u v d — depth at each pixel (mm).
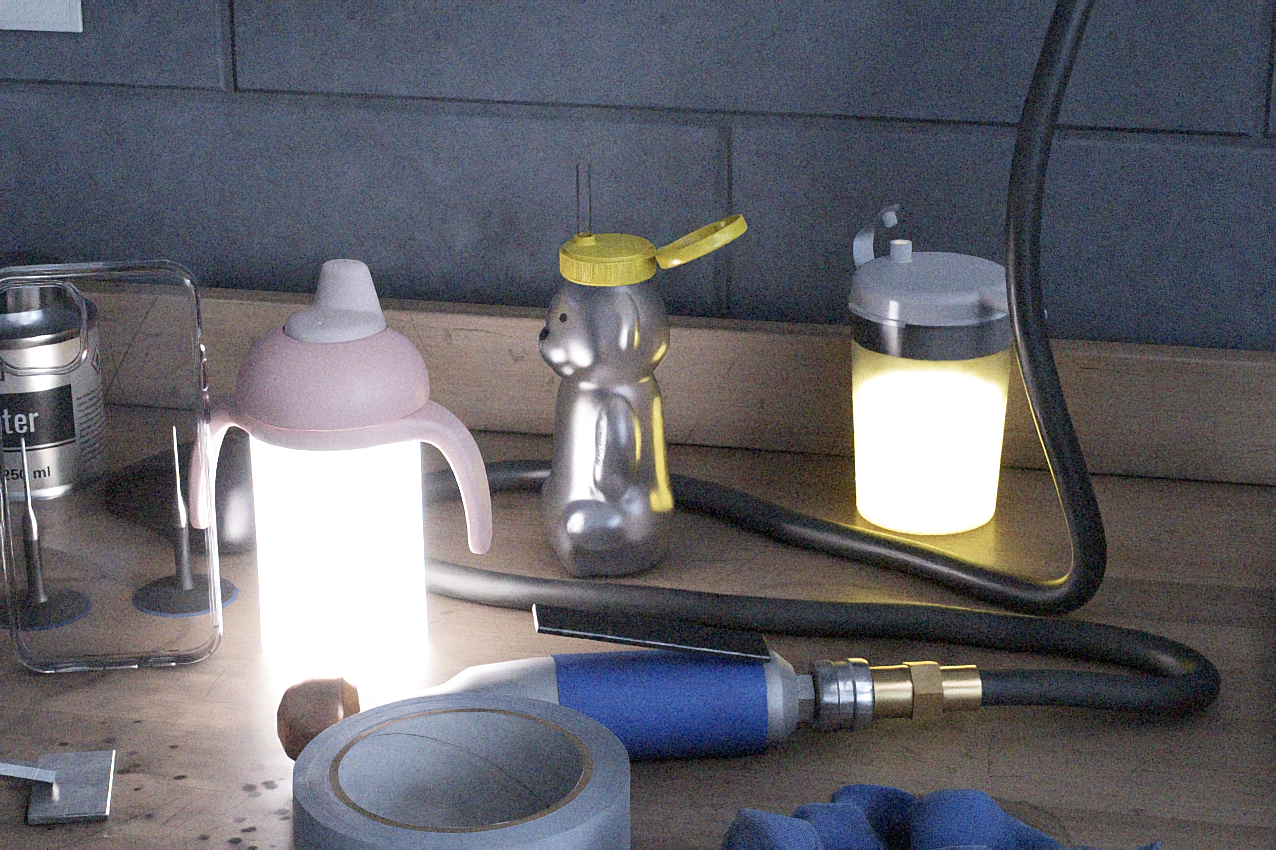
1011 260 1019
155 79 1294
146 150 1308
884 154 1228
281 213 1304
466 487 995
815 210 1245
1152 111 1195
